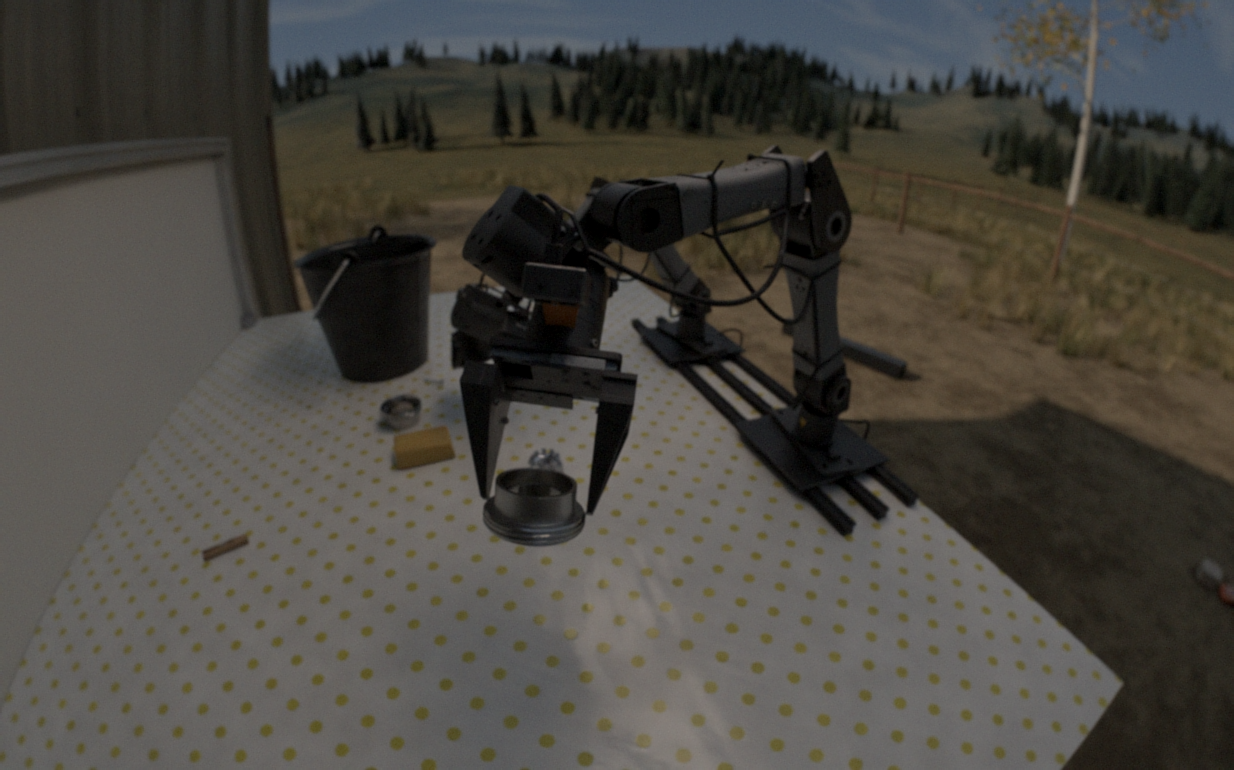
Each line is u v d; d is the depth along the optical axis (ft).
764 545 1.932
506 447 2.502
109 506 1.665
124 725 0.820
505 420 1.261
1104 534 4.797
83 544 1.402
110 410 1.844
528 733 1.186
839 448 2.375
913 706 1.219
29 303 1.214
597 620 1.586
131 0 1.812
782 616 1.603
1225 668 2.432
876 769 1.047
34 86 1.138
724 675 1.392
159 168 2.367
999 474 6.200
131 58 2.037
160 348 2.456
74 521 1.387
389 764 1.026
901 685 1.297
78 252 1.582
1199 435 6.912
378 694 1.227
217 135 3.768
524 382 1.225
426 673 1.327
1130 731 2.385
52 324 1.387
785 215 1.527
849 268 17.614
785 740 1.171
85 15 1.370
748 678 1.378
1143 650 3.099
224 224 3.535
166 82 2.511
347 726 1.104
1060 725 1.018
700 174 1.488
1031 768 0.919
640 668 1.417
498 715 1.229
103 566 1.343
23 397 1.157
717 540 1.960
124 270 2.040
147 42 2.188
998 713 1.127
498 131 142.959
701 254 16.128
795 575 1.779
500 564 1.792
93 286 1.732
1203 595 3.418
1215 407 8.161
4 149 1.010
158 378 2.403
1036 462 6.428
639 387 3.150
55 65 1.268
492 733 1.172
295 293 6.366
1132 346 12.017
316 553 1.716
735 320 11.617
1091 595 3.955
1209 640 2.838
